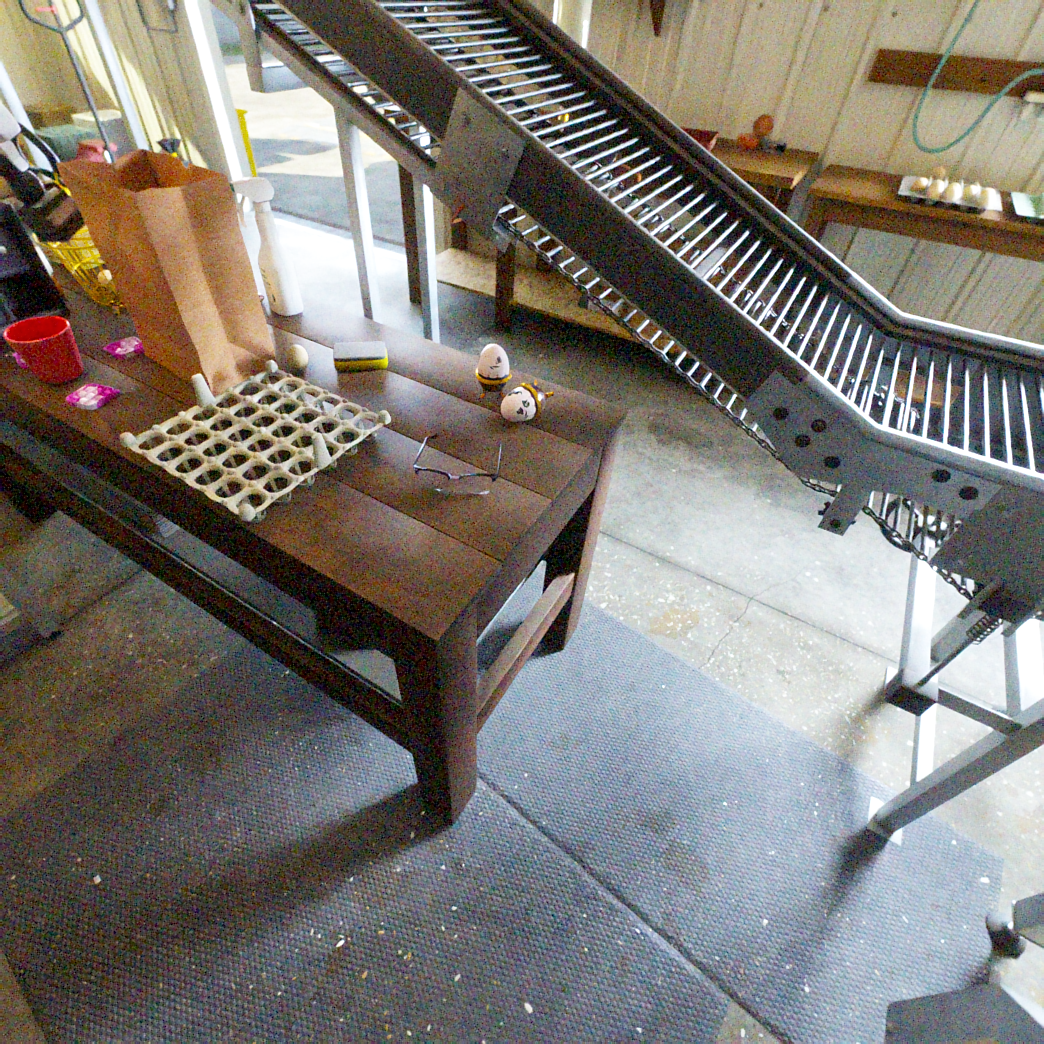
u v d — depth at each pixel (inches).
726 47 86.06
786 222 41.68
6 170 37.60
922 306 92.03
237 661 59.64
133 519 54.21
